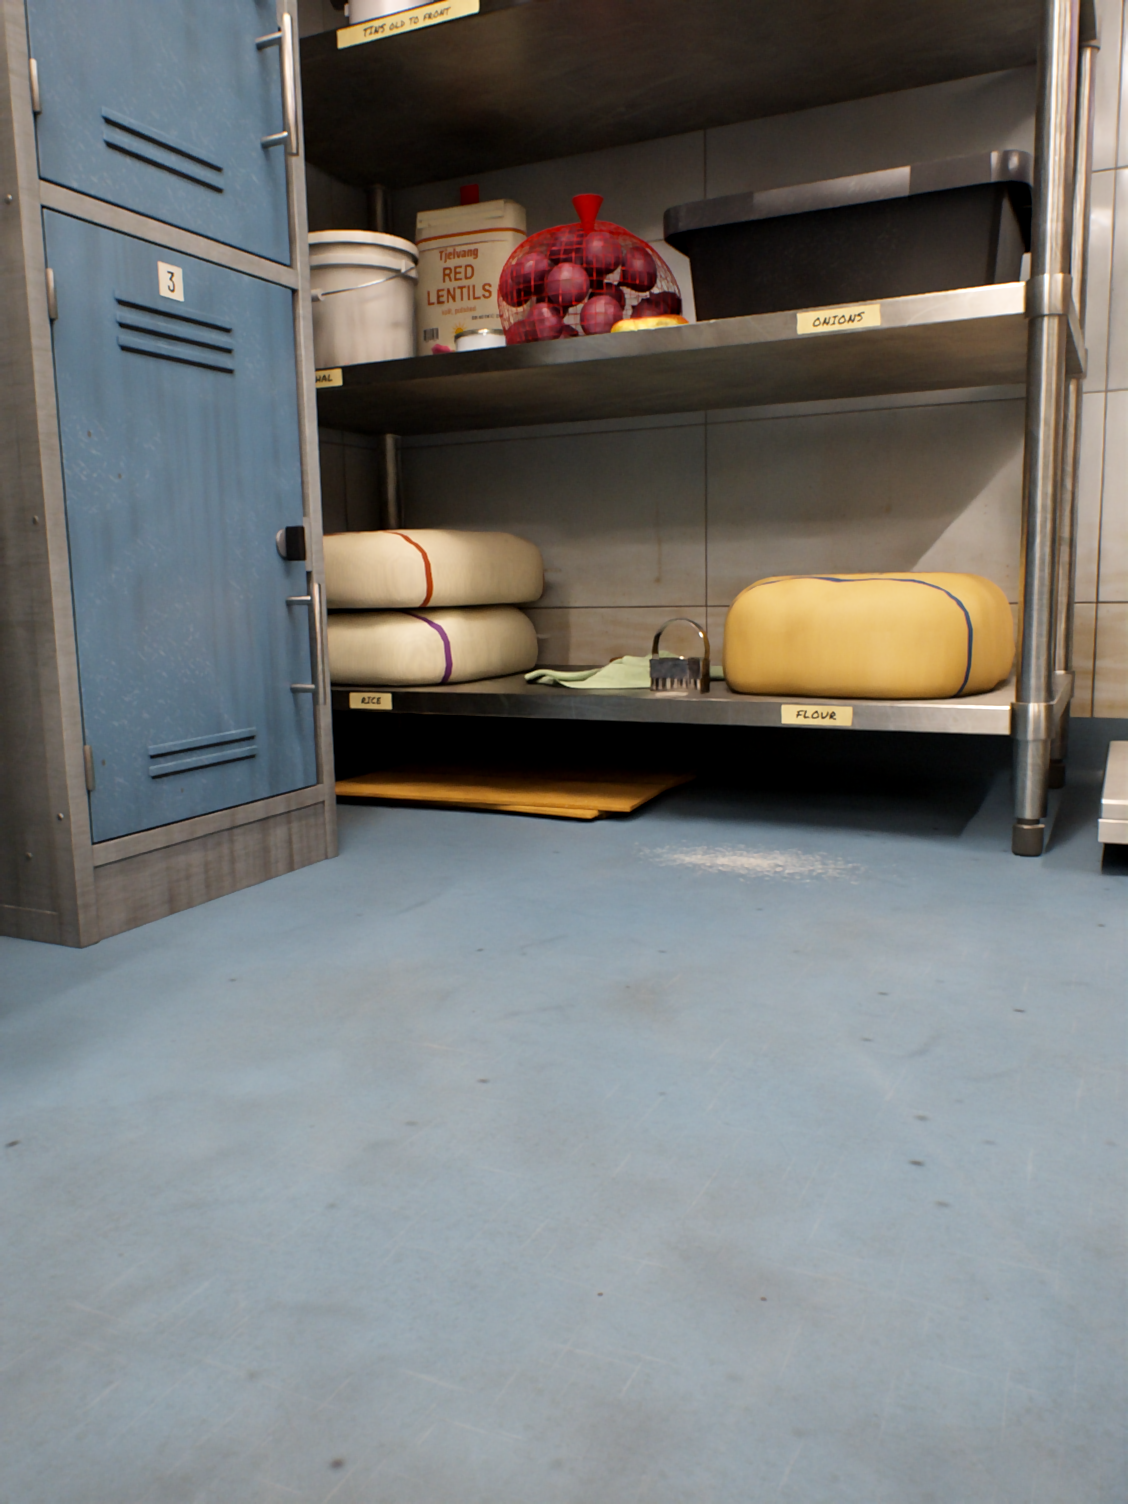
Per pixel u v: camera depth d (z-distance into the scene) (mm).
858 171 1769
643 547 2004
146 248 1080
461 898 1189
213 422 1168
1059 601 1672
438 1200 609
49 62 977
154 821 1120
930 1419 444
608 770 1815
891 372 1576
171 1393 467
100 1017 879
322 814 1361
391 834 1498
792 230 1427
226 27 1160
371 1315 514
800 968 956
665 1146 662
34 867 1062
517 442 2081
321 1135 683
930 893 1170
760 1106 709
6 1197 621
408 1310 517
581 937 1051
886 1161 639
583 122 1799
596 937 1050
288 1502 410
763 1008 869
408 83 1645
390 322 1695
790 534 1890
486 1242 569
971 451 1754
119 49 1042
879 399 1801
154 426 1098
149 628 1103
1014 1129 673
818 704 1384
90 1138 686
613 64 1598
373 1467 426
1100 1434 435
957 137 1703
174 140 1102
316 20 1993
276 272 1243
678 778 1738
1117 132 1616
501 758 1961
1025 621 1275
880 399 1800
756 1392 461
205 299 1150
